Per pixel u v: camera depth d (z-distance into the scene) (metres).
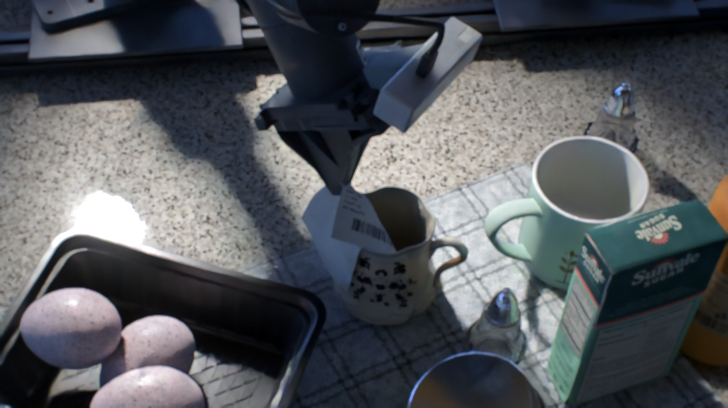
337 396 0.893
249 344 0.919
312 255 0.979
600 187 0.984
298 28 0.759
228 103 1.096
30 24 1.158
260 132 1.073
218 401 0.886
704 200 1.035
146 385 0.804
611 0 1.146
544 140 1.077
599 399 0.897
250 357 0.912
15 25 1.156
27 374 0.877
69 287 0.916
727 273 0.839
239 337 0.920
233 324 0.916
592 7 1.138
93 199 1.016
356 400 0.891
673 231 0.778
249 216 1.009
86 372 0.899
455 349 0.923
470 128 1.084
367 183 1.037
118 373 0.848
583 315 0.816
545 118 1.095
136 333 0.855
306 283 0.960
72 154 1.049
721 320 0.877
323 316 0.872
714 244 0.777
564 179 0.984
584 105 1.107
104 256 0.915
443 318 0.941
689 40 1.170
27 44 1.090
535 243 0.943
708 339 0.899
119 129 1.070
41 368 0.894
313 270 0.969
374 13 0.690
